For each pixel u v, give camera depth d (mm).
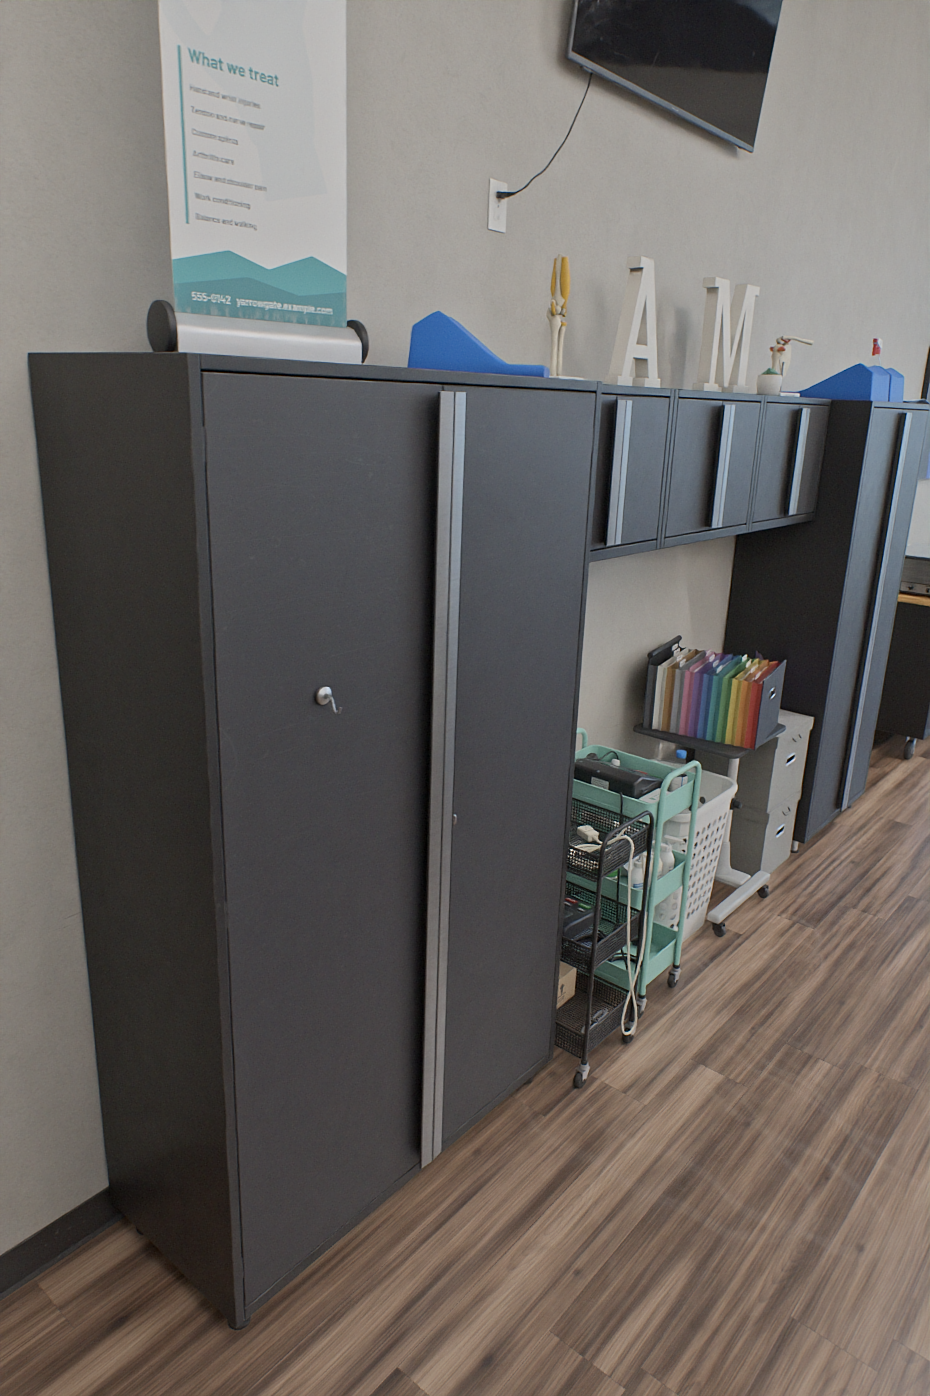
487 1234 2142
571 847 2470
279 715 1576
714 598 3870
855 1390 1830
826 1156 2403
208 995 1631
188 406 1325
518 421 1893
